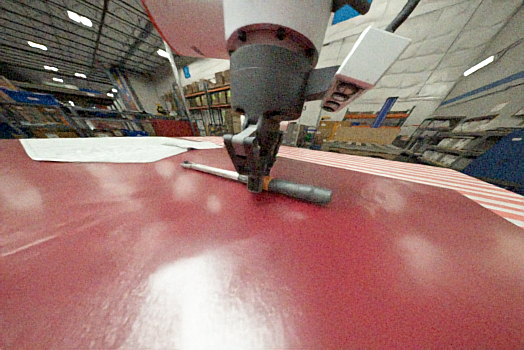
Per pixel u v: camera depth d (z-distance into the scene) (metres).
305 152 0.524
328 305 0.064
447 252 0.098
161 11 0.123
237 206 0.139
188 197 0.151
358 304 0.065
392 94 5.577
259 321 0.057
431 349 0.052
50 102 2.025
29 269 0.071
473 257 0.095
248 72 0.082
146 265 0.077
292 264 0.082
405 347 0.052
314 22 0.071
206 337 0.052
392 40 0.056
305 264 0.083
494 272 0.085
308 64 0.086
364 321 0.059
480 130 2.092
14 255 0.078
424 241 0.107
